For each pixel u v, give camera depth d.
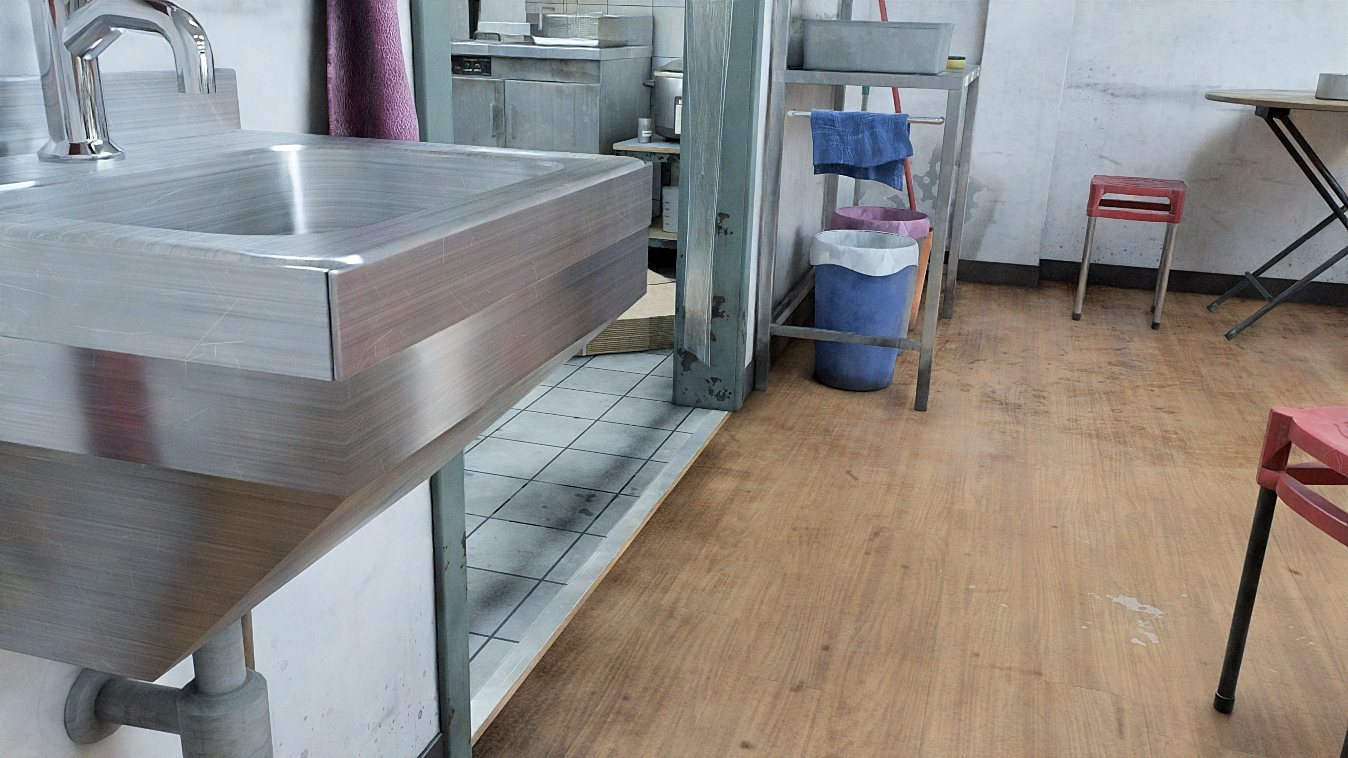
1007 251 4.303
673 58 4.621
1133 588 1.988
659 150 4.100
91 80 0.672
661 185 4.749
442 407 0.531
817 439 2.650
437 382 0.523
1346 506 2.371
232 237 0.476
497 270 0.566
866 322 2.930
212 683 0.772
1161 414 2.905
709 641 1.771
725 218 2.670
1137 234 4.287
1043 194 4.204
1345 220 3.757
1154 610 1.915
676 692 1.635
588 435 2.628
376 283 0.458
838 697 1.636
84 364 0.481
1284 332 3.752
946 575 2.011
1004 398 2.991
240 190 0.758
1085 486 2.427
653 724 1.559
